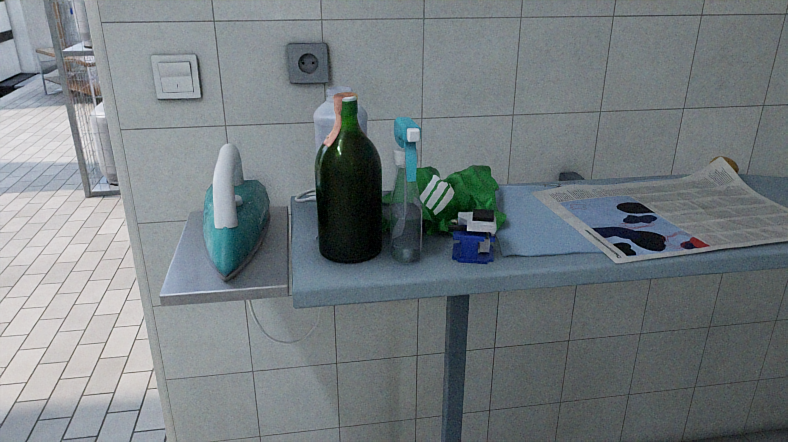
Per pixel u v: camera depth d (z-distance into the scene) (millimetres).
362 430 1597
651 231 1009
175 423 1493
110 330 2333
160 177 1249
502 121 1323
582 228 1018
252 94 1214
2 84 6598
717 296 1615
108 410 1927
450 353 996
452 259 917
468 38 1241
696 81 1361
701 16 1303
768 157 1471
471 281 877
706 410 1777
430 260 914
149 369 2117
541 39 1266
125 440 1809
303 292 840
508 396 1633
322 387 1522
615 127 1373
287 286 866
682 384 1721
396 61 1235
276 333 1439
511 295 1506
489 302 1504
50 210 3407
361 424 1589
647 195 1156
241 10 1150
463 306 964
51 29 3202
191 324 1393
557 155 1377
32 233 3129
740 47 1346
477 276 877
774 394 1798
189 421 1497
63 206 3461
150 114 1198
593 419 1718
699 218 1059
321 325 1451
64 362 2151
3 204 3485
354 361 1507
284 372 1486
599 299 1555
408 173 835
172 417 1484
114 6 1113
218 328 1409
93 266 2805
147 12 1126
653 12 1283
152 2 1120
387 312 1467
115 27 1127
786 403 1821
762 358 1732
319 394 1529
